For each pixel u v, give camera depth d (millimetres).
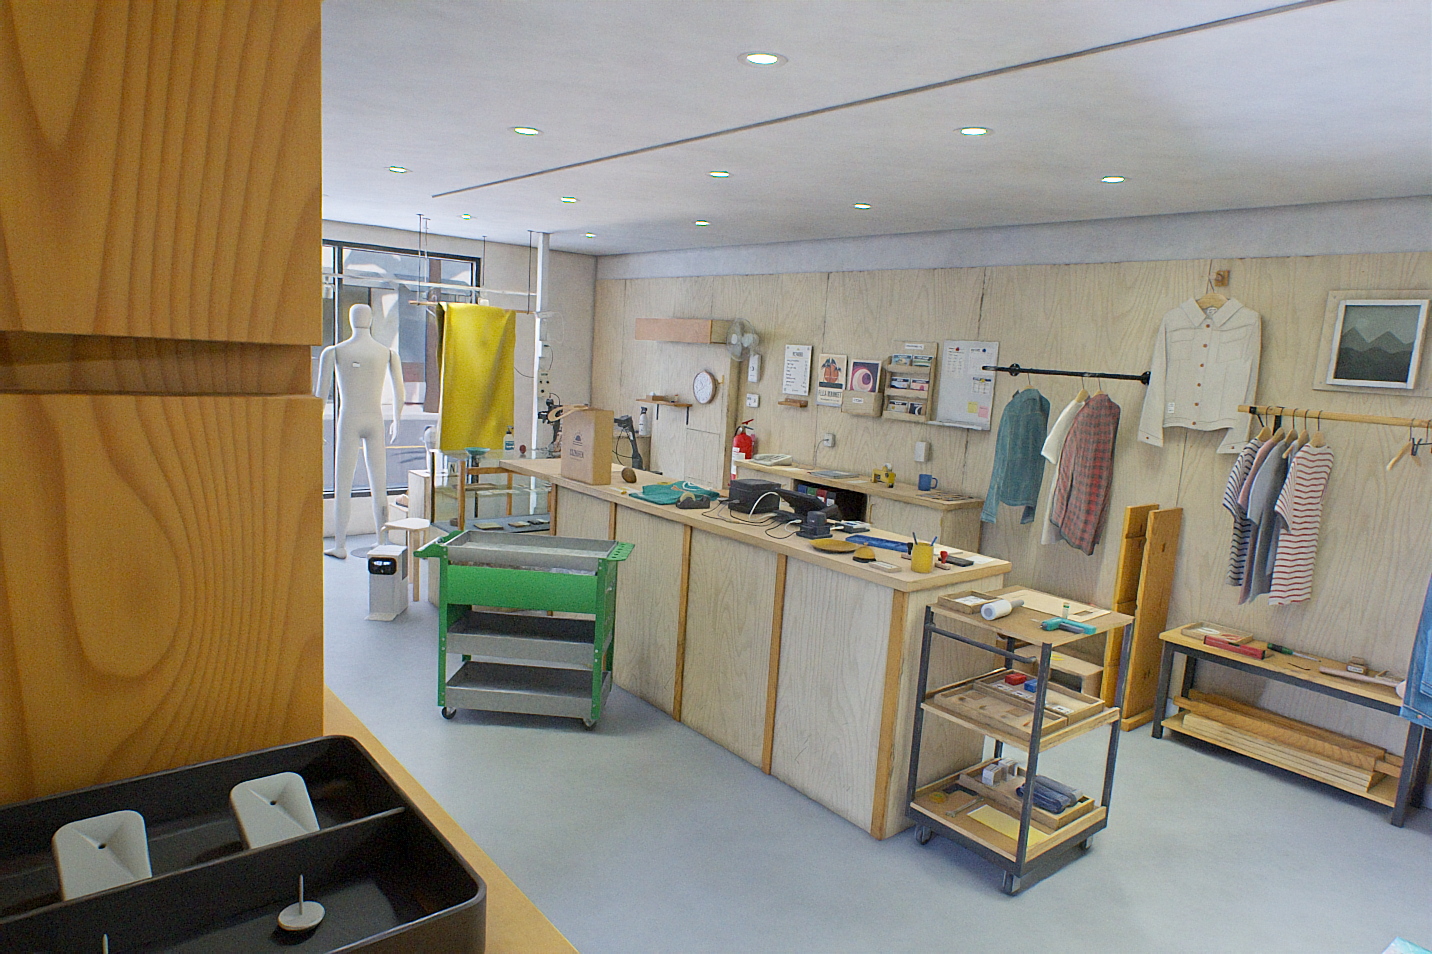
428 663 4541
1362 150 2954
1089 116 2759
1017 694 3145
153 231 389
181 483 410
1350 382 3735
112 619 402
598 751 3685
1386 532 3717
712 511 4033
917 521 5102
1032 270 4889
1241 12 1910
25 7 351
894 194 4264
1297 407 3944
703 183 4290
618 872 2852
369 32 2395
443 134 3578
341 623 5067
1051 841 2882
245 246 412
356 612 5278
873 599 3118
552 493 4794
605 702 4111
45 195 363
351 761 428
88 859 333
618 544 4000
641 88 2760
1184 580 4351
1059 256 4775
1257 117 2660
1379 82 2291
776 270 6439
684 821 3184
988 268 5098
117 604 402
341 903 347
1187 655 4300
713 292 6977
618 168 4052
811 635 3360
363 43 2491
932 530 5025
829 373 6066
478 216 6014
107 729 407
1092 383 4659
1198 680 4323
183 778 390
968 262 5208
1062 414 4275
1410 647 3674
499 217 5998
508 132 3471
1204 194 3816
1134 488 4517
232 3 394
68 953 303
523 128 3372
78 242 373
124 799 377
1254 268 4049
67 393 382
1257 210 4037
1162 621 4349
